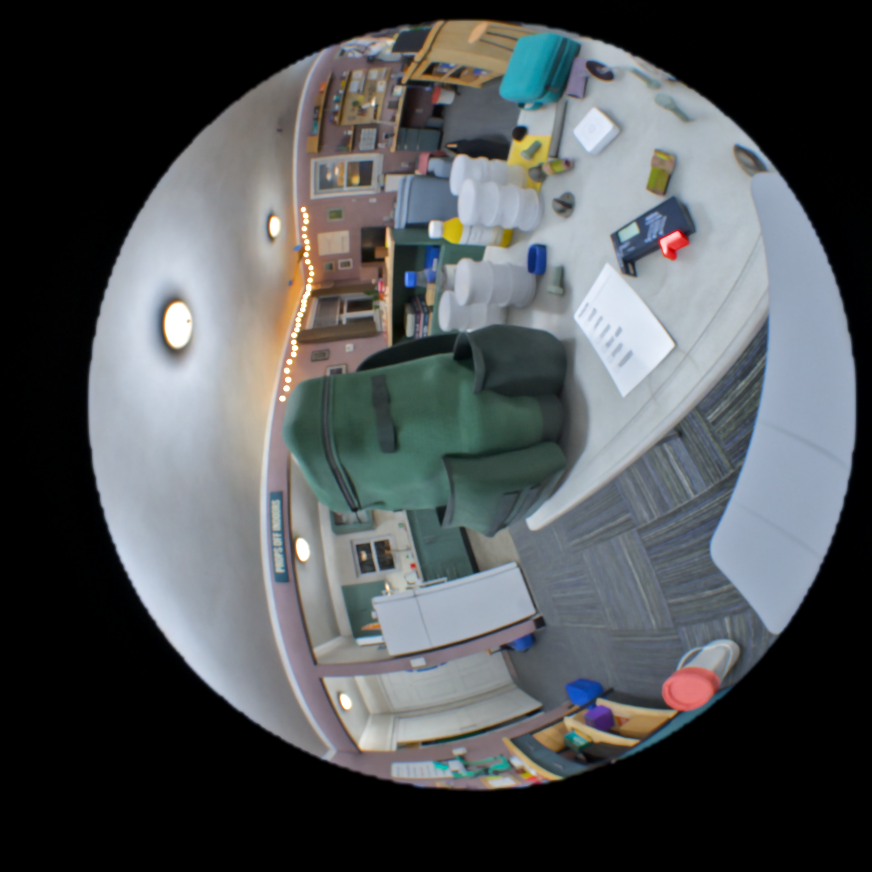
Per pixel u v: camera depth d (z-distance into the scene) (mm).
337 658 1639
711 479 728
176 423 1004
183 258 906
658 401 272
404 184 1514
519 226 478
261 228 2188
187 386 1158
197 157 458
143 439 652
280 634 1394
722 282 168
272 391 2908
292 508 2954
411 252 1828
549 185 364
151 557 447
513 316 566
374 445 356
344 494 415
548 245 411
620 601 1145
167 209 486
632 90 129
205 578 873
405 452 363
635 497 1104
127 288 383
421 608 1944
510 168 448
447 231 468
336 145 2709
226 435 1675
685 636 678
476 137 1948
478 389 357
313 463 337
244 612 1117
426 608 1953
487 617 1982
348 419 348
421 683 2723
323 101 1792
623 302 297
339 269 4643
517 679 2727
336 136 2568
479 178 1520
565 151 300
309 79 1255
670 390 254
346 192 3483
